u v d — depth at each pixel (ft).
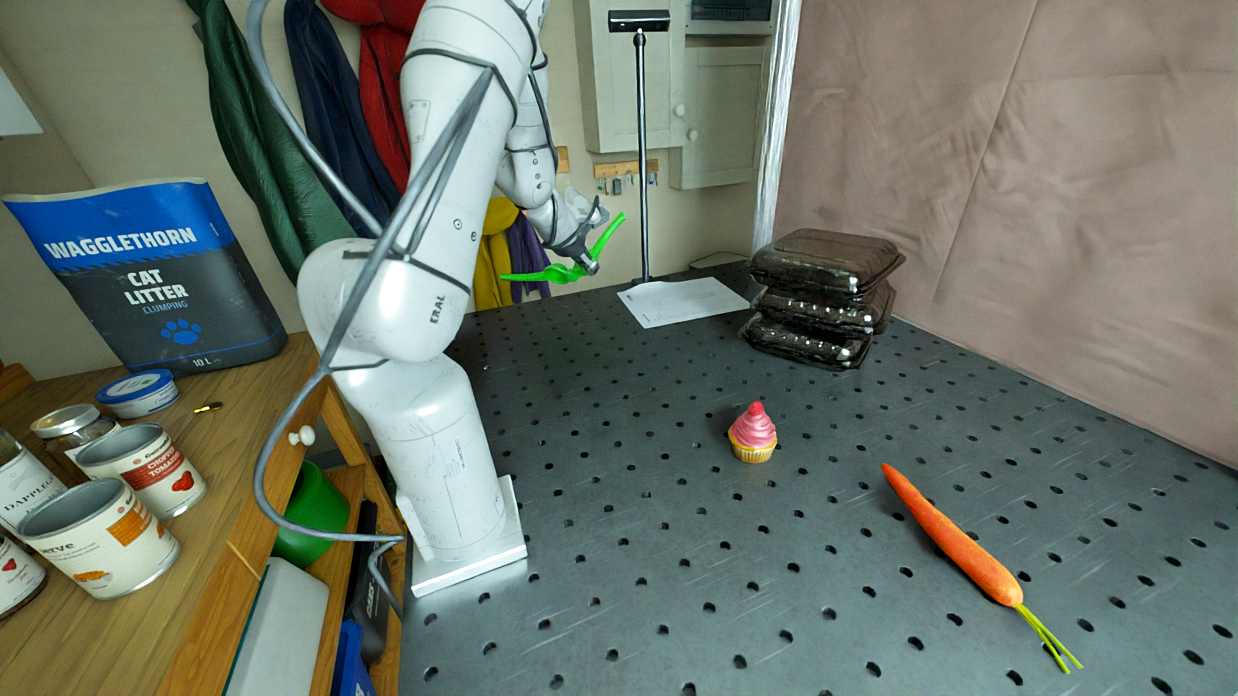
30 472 1.664
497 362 2.723
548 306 3.438
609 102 4.660
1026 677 1.173
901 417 2.113
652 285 3.648
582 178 5.476
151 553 1.575
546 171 1.999
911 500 1.568
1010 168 2.223
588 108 4.887
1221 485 1.689
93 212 2.314
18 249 3.032
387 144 4.123
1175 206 1.742
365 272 0.750
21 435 2.367
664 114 4.976
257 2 0.817
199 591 1.626
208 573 1.692
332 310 0.990
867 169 2.986
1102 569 1.421
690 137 5.283
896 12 2.570
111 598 1.528
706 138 5.509
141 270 2.489
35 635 1.433
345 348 1.127
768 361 2.602
